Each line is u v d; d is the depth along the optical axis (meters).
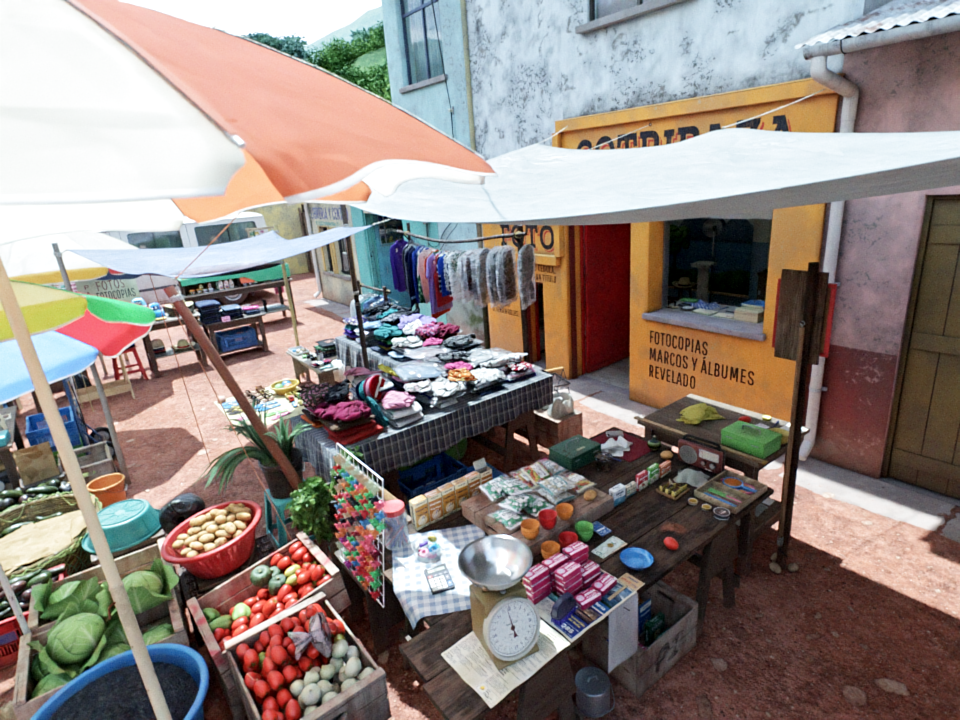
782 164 2.648
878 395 3.966
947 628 2.837
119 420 6.264
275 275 9.770
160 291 11.020
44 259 4.592
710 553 2.737
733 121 4.270
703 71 4.452
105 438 5.645
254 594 2.993
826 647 2.774
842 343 4.068
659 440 3.323
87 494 1.534
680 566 3.384
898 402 3.926
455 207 2.967
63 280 4.301
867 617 2.930
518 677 1.915
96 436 5.595
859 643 2.783
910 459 3.962
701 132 4.487
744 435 3.112
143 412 6.442
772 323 4.405
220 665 2.480
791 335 2.959
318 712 2.094
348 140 0.898
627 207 2.388
